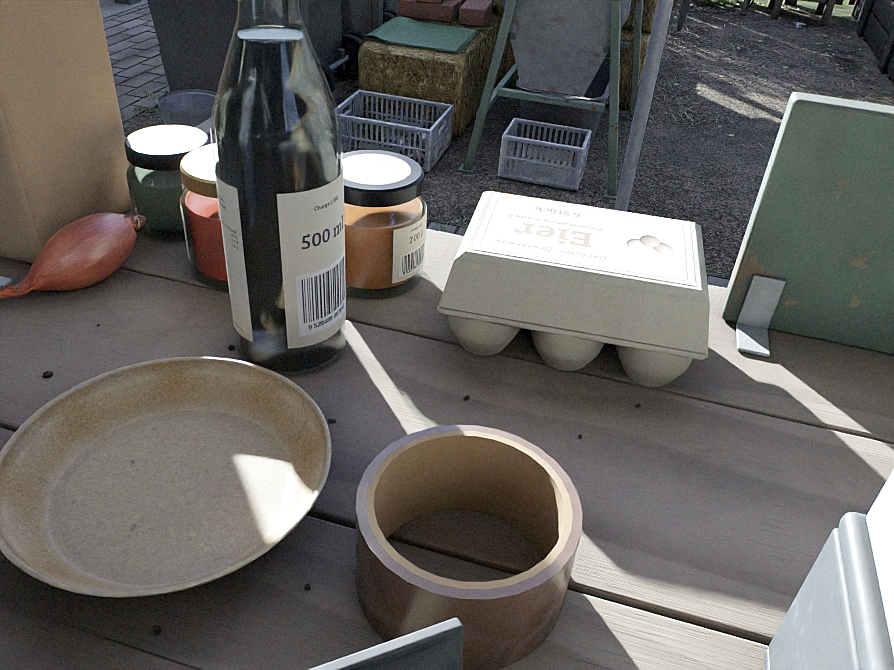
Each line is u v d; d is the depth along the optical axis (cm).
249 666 29.1
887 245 44.8
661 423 42.0
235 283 40.4
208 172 46.2
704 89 389.8
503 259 41.7
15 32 44.0
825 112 41.8
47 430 36.2
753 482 38.7
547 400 43.0
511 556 34.1
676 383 45.0
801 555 35.1
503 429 40.8
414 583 27.0
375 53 297.3
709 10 542.1
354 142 285.4
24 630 29.7
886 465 40.4
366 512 29.4
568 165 292.8
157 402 39.6
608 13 246.1
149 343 44.9
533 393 43.4
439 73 295.1
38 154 47.8
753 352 47.7
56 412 36.7
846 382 46.1
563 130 285.9
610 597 32.9
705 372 46.0
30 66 45.7
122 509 34.4
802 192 44.5
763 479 39.0
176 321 46.9
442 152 295.6
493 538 34.8
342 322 43.7
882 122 41.2
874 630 21.3
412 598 27.4
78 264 46.8
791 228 45.9
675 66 420.3
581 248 43.0
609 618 31.8
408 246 48.6
